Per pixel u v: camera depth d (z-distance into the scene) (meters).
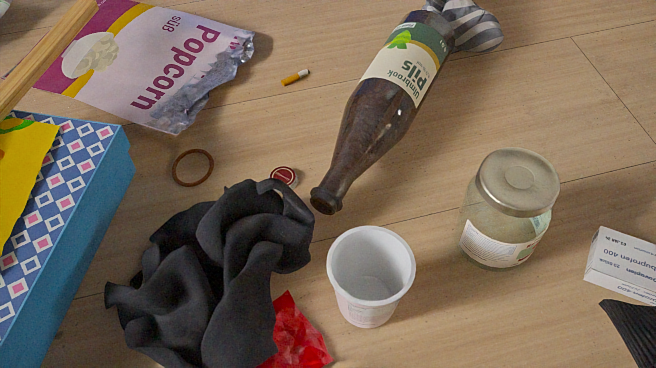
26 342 0.421
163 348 0.426
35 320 0.428
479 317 0.469
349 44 0.672
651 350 0.365
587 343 0.455
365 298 0.478
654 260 0.476
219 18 0.704
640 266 0.472
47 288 0.437
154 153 0.577
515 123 0.595
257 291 0.457
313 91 0.626
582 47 0.663
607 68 0.642
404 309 0.474
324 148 0.578
